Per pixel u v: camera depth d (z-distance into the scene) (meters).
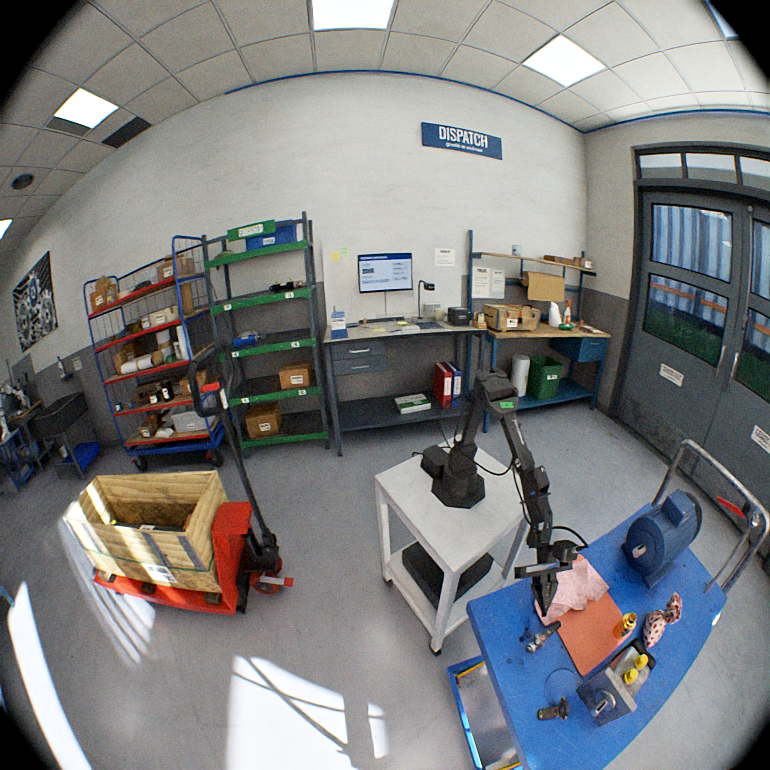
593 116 1.529
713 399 1.235
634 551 0.455
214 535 1.016
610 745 0.167
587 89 1.164
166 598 0.936
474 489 0.924
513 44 0.986
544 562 0.479
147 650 0.742
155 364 1.689
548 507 0.534
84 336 1.772
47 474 1.604
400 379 2.821
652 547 0.419
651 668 0.212
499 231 2.384
